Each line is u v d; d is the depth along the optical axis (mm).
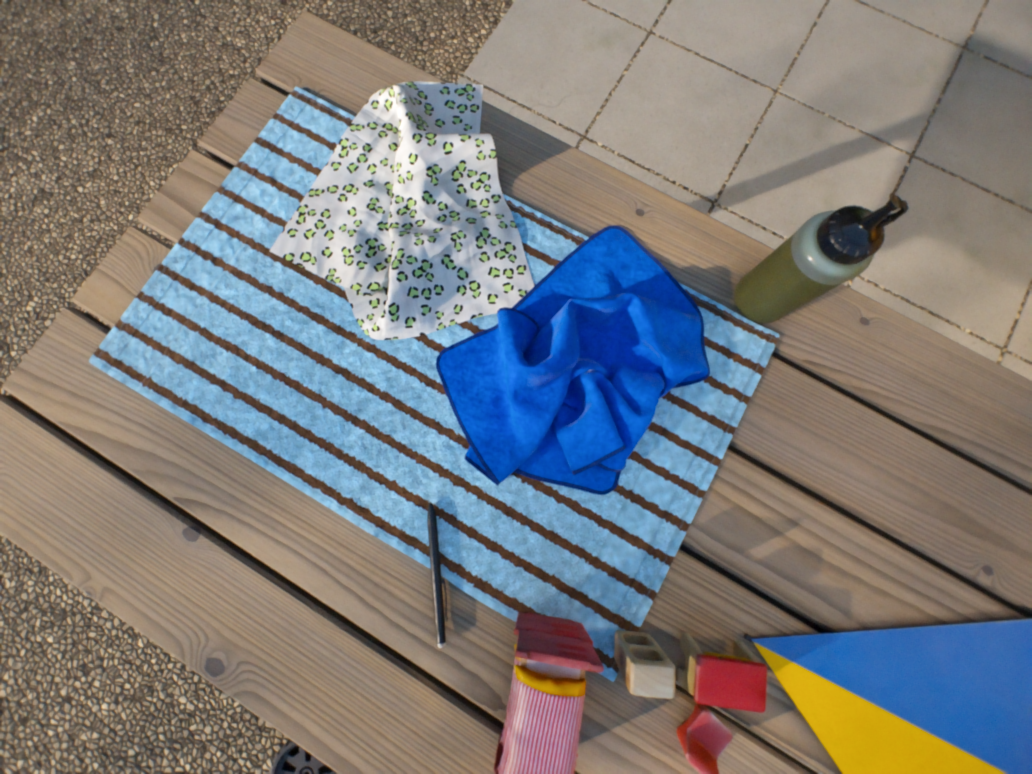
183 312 516
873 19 1491
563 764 362
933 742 428
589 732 439
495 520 472
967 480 479
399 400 496
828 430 490
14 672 1153
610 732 439
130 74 1477
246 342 509
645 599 457
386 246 526
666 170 1397
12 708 1138
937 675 438
